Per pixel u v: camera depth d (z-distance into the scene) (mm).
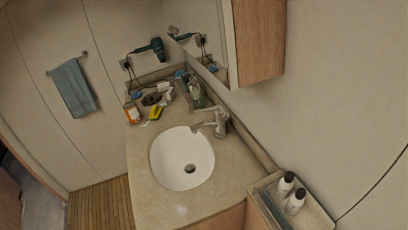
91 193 1584
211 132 823
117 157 1603
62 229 1234
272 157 589
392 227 165
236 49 310
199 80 1103
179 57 1309
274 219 379
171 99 1051
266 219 415
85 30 915
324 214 349
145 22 1062
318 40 258
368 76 190
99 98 1226
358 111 228
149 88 1245
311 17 249
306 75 323
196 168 863
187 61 1331
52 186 1333
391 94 158
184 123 917
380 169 200
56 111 1107
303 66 321
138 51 1096
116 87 1240
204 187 618
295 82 363
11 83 790
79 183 1584
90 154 1457
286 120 446
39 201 1480
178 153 944
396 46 127
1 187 1105
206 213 541
